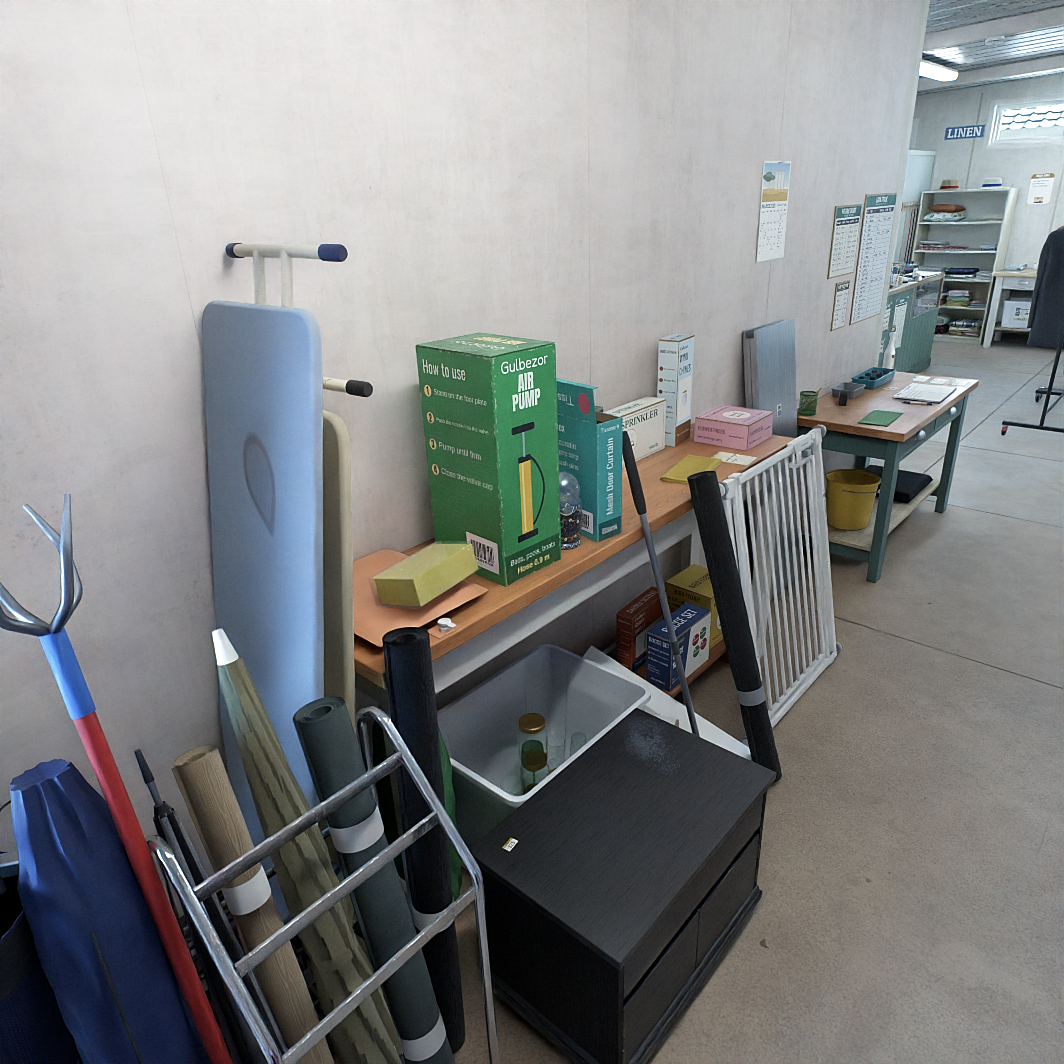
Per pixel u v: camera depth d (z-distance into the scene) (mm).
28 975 979
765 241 2974
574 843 1599
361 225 1616
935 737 2525
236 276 1441
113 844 980
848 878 2024
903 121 3758
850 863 2069
